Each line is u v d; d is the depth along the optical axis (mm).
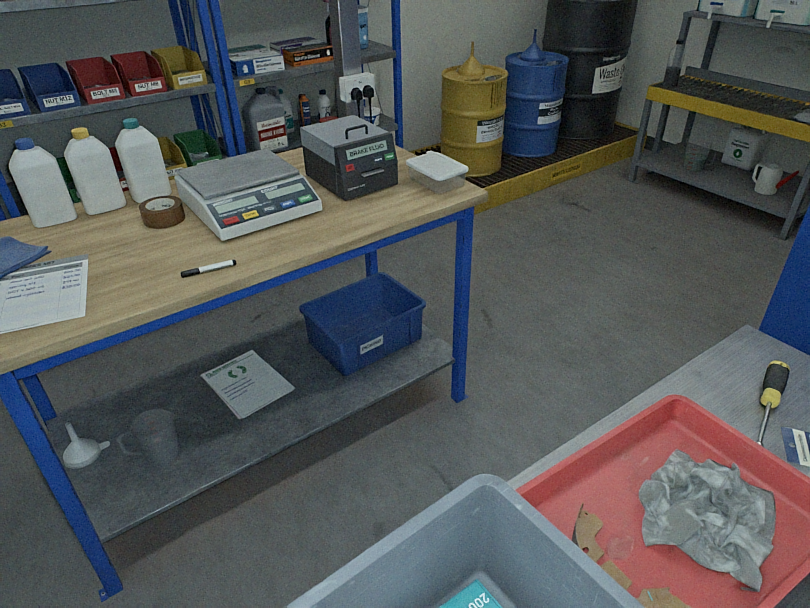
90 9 2801
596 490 886
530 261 3269
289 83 3510
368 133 1859
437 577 723
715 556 797
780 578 777
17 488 2105
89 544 1650
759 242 3395
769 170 3489
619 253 3323
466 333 2221
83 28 2817
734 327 2776
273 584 1803
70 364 2629
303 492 2066
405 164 2080
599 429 986
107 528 1718
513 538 696
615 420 1002
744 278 3103
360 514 1992
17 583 1827
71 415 2078
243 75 2935
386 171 1879
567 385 2476
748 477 903
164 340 2754
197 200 1686
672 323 2806
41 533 1961
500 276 3151
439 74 4107
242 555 1881
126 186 2821
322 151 1841
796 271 2151
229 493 2068
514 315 2872
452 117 3661
